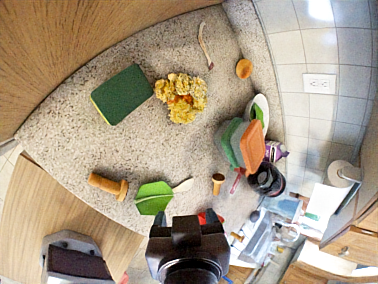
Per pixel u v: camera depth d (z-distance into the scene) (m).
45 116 0.162
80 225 0.365
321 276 1.211
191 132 0.373
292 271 1.598
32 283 0.192
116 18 0.114
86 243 0.341
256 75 0.505
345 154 0.440
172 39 0.291
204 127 0.402
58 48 0.081
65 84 0.176
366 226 0.198
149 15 0.174
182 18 0.294
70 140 0.197
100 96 0.195
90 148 0.223
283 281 1.549
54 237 0.283
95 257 0.350
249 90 0.538
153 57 0.272
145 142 0.295
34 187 0.264
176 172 0.361
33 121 0.149
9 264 0.146
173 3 0.172
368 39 0.166
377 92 0.215
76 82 0.188
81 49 0.126
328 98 0.375
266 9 0.314
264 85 0.513
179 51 0.309
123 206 0.278
